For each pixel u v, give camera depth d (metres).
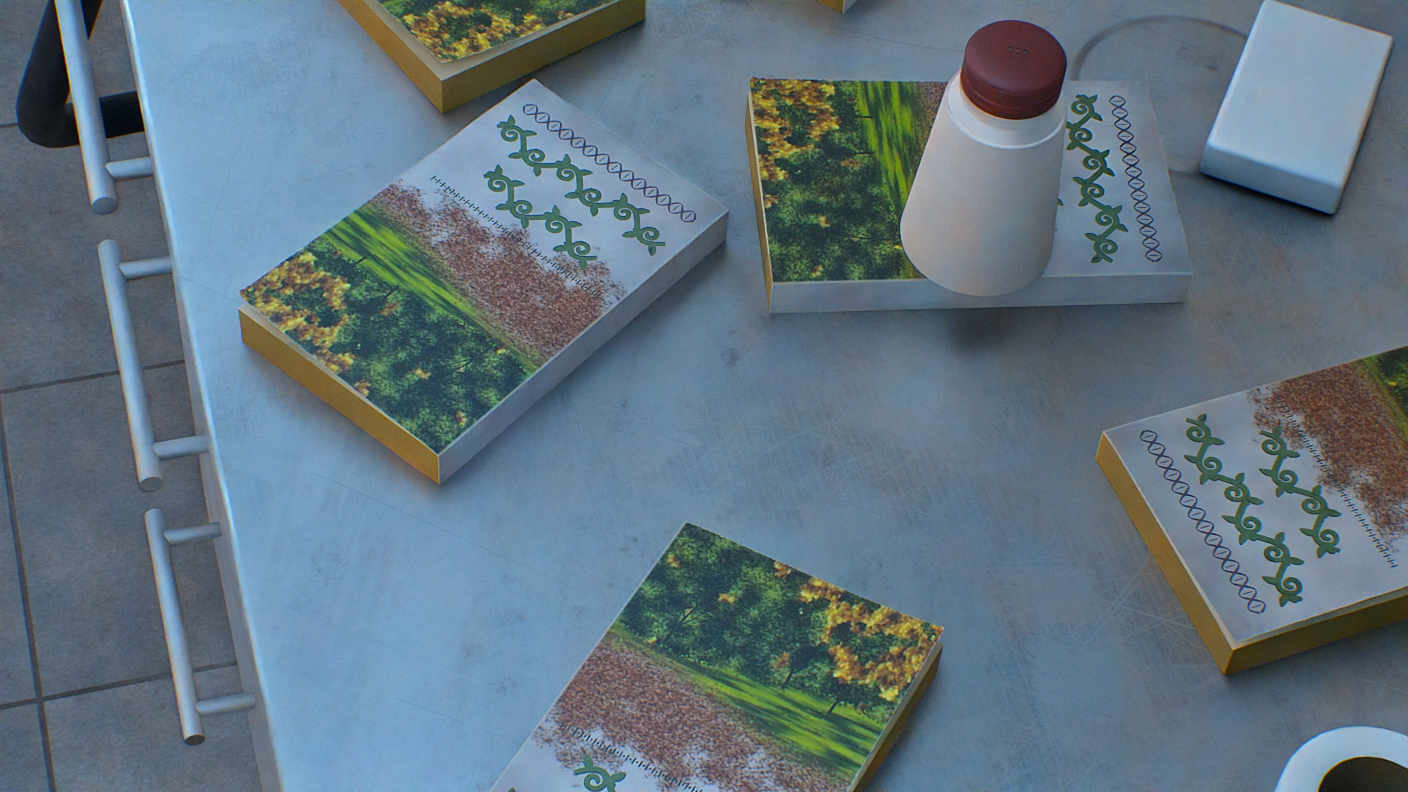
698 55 1.186
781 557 1.018
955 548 1.025
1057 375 1.082
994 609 1.008
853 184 1.112
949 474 1.047
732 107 1.167
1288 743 0.978
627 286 1.074
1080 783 0.962
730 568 0.988
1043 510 1.039
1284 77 1.168
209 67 1.164
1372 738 0.948
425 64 1.145
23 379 2.199
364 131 1.145
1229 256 1.128
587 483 1.034
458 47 1.142
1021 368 1.083
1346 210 1.149
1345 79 1.169
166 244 2.300
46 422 2.173
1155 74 1.195
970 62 1.010
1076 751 0.971
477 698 0.971
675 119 1.160
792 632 0.969
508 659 0.982
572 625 0.993
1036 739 0.973
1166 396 1.078
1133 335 1.097
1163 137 1.170
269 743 0.969
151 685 2.023
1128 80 1.191
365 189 1.124
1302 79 1.168
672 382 1.068
